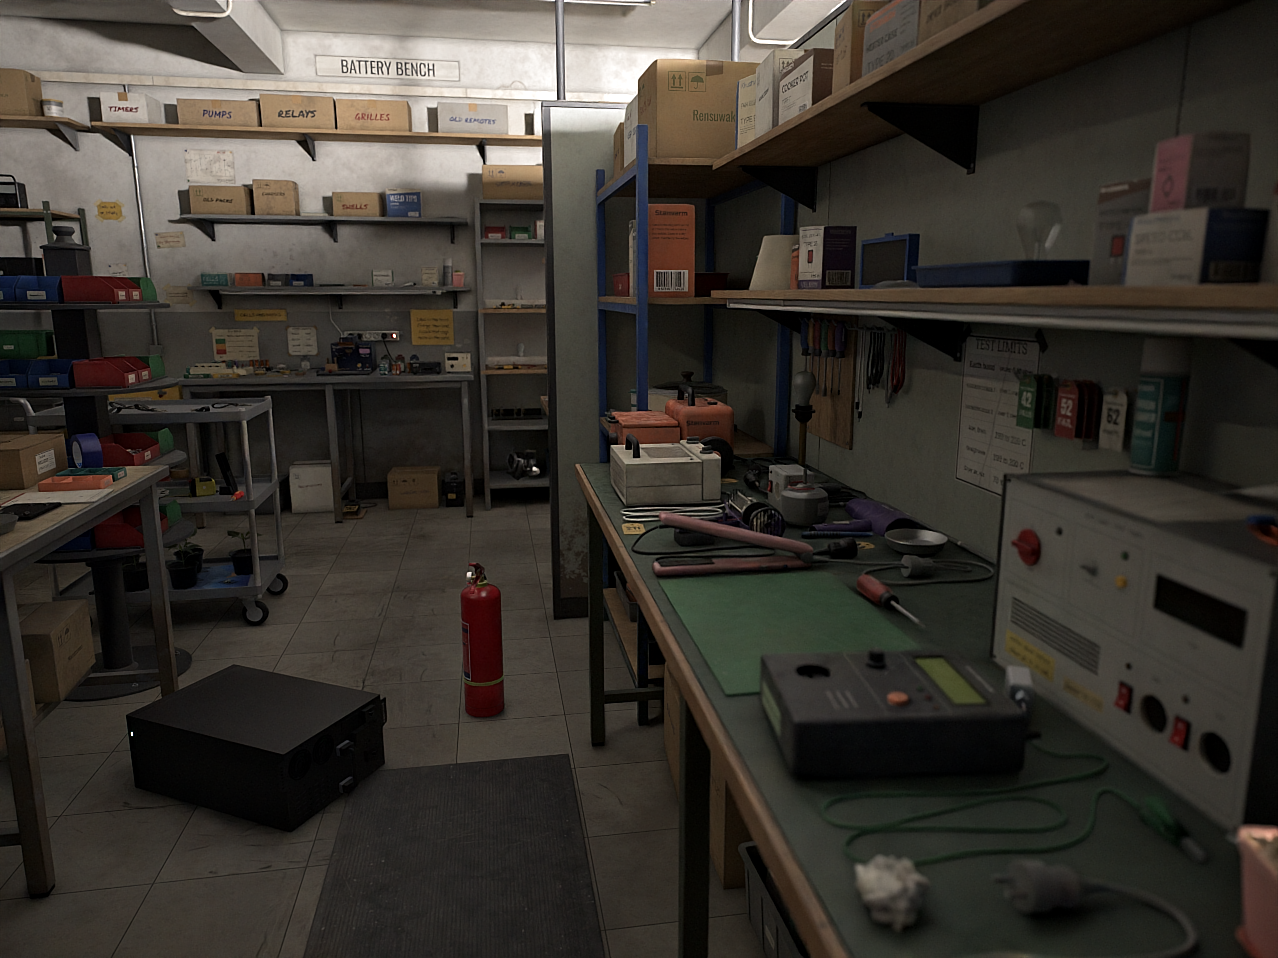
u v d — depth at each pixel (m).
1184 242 0.901
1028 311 1.054
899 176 1.915
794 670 0.987
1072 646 1.015
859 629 1.278
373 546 4.729
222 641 3.449
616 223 3.399
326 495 5.462
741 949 1.831
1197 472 1.139
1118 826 0.815
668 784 2.439
